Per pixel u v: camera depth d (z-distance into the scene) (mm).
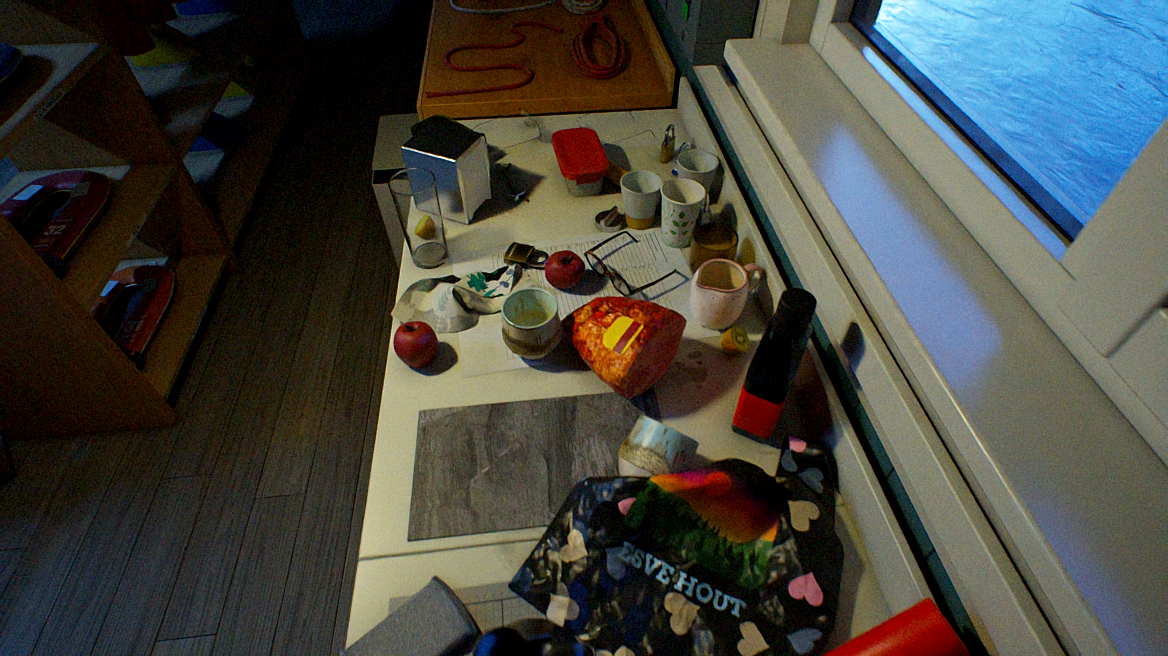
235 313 2271
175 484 1798
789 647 661
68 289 1543
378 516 777
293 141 3086
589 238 1154
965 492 592
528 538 759
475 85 1592
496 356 957
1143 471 447
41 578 1613
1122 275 446
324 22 4105
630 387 852
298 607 1567
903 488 712
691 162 1212
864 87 802
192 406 1987
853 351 763
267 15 2915
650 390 912
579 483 763
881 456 755
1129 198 458
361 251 2514
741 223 1096
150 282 2150
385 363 2113
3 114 1476
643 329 841
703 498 721
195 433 1918
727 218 1174
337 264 2459
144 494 1776
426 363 930
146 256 2320
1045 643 501
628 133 1415
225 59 2588
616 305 898
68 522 1718
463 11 1920
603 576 709
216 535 1695
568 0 1935
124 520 1722
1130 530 416
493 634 510
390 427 868
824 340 882
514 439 853
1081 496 433
